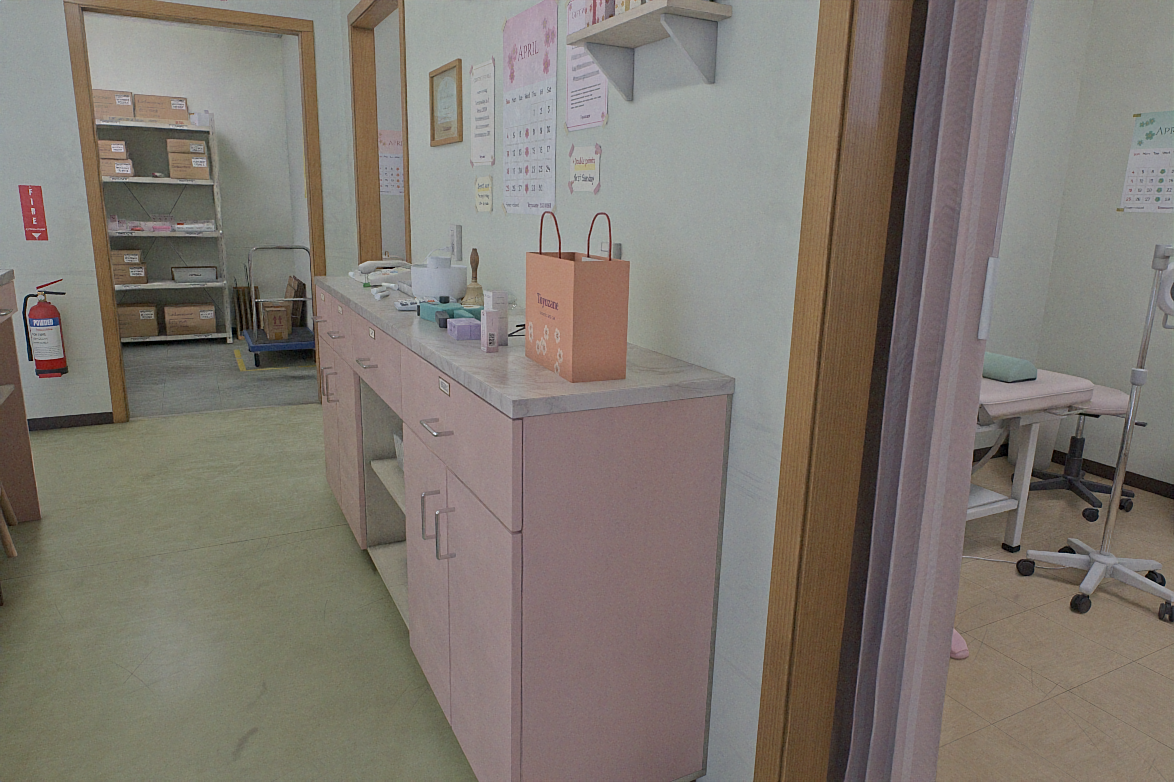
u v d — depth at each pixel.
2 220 3.638
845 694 1.427
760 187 1.245
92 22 5.773
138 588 2.357
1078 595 2.368
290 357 5.799
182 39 6.057
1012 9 1.036
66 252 3.781
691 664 1.448
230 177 6.416
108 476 3.277
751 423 1.316
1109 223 3.483
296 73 5.742
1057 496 3.338
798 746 1.314
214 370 5.304
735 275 1.321
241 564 2.527
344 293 2.381
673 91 1.439
